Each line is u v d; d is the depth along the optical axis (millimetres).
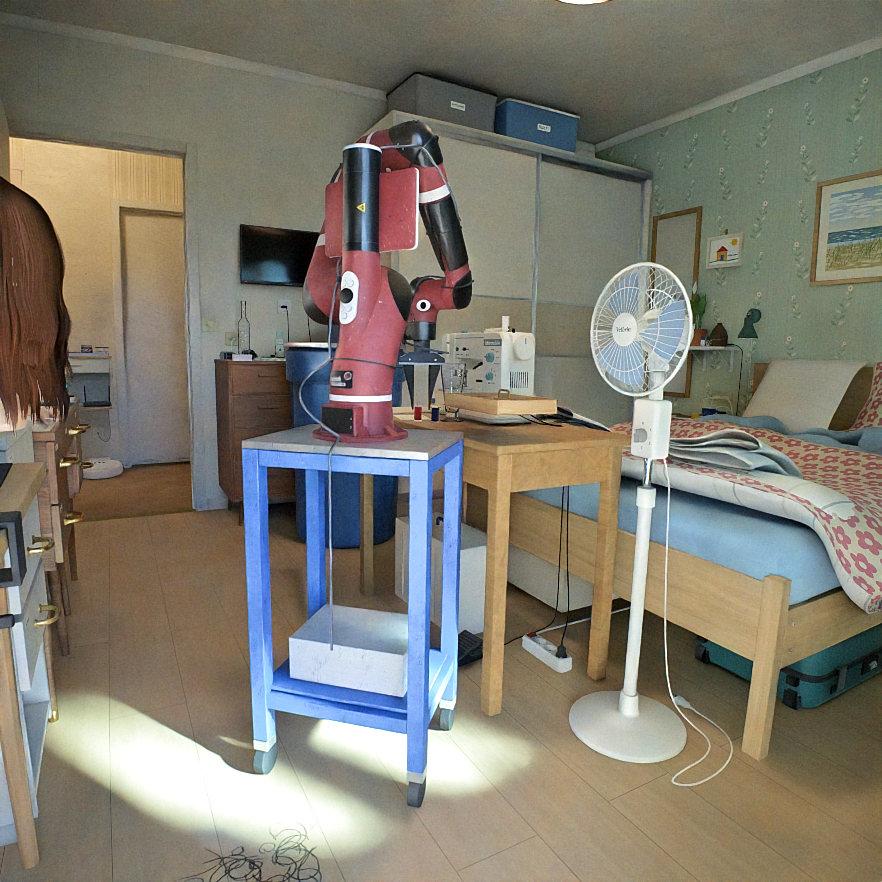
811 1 2536
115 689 1643
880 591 1277
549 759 1406
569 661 1811
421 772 1221
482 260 3564
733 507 1716
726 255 3658
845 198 3013
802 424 2926
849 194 2994
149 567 2591
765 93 3359
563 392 4054
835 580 1476
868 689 1702
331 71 3418
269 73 3372
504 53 3170
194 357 3398
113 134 3040
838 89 3002
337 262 1272
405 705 1248
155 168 4541
